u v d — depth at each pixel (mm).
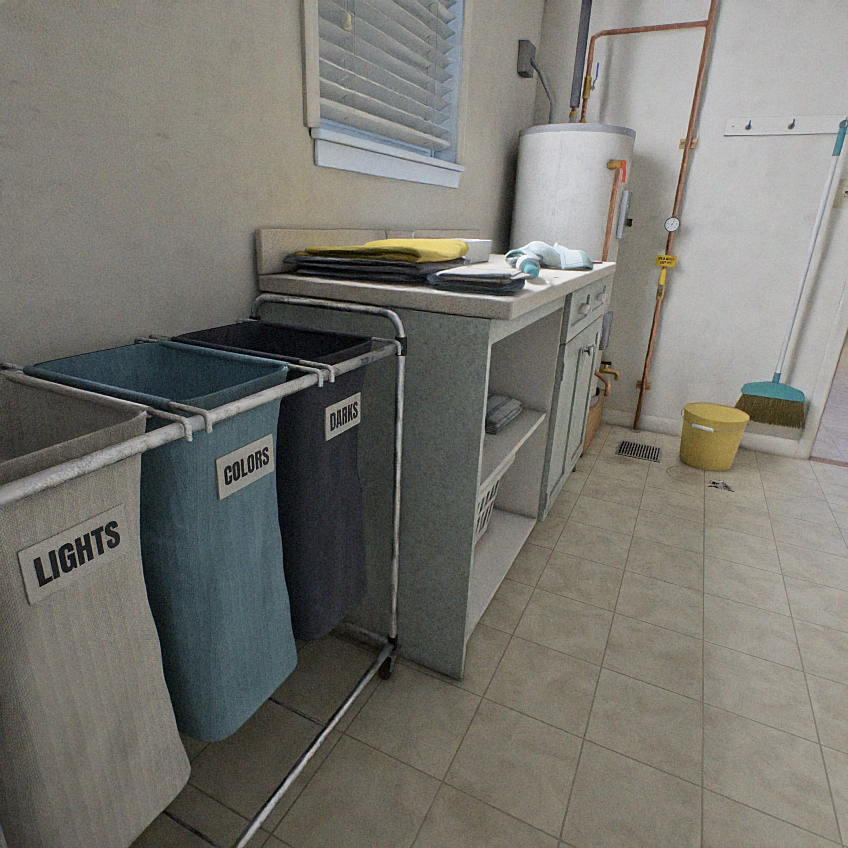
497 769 1104
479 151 2247
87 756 624
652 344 2804
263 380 765
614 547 1884
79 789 622
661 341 2824
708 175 2534
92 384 699
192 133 1022
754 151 2434
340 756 1117
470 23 1932
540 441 1726
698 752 1158
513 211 2557
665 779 1099
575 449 2259
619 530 1991
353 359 912
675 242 2669
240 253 1183
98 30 841
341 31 1383
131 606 645
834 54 2231
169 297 1042
